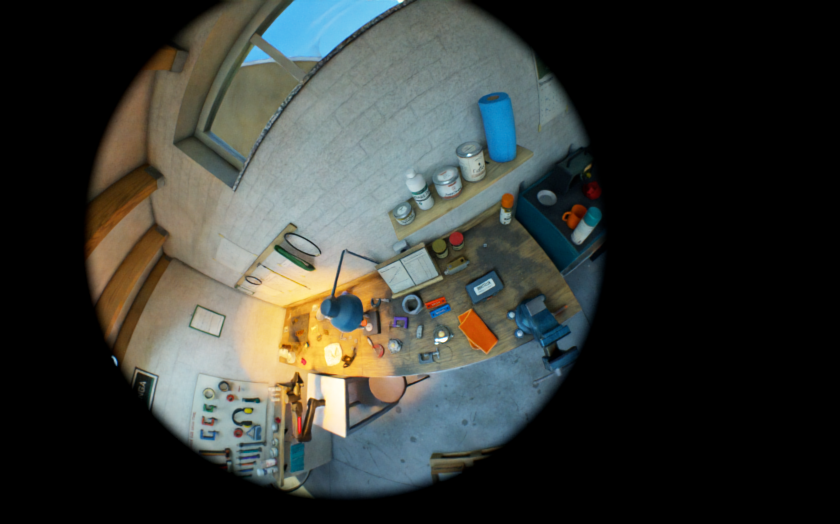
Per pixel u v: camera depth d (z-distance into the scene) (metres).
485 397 0.512
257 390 0.900
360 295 1.073
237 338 1.105
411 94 0.321
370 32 0.194
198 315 0.916
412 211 0.519
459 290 0.618
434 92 0.305
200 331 0.860
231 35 0.171
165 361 0.470
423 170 0.513
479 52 0.168
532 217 0.452
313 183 0.553
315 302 1.393
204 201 0.561
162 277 0.774
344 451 0.746
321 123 0.396
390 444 0.640
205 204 0.575
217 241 0.783
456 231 0.742
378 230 0.750
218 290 1.207
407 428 0.698
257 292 1.388
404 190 0.582
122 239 0.318
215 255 0.895
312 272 1.044
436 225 0.732
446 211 0.450
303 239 0.785
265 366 1.136
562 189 0.284
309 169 0.510
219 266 1.017
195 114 0.345
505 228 0.556
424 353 0.563
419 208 0.541
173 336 0.638
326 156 0.478
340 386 0.746
